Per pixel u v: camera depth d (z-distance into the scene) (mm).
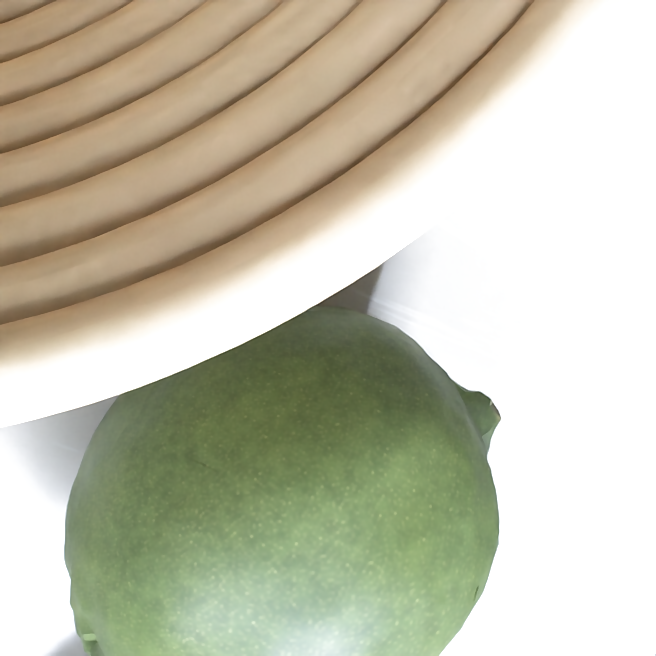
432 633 179
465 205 225
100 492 177
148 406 180
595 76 226
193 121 136
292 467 168
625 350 247
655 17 226
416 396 179
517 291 234
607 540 260
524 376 240
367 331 185
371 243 119
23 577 218
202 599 167
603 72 226
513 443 244
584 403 247
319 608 167
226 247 118
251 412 172
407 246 224
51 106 140
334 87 131
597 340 244
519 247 231
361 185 119
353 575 168
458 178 120
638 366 249
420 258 225
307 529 166
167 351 115
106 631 177
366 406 174
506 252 231
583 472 252
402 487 172
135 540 171
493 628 257
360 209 118
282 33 138
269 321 118
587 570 261
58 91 142
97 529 176
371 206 118
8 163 133
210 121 132
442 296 229
